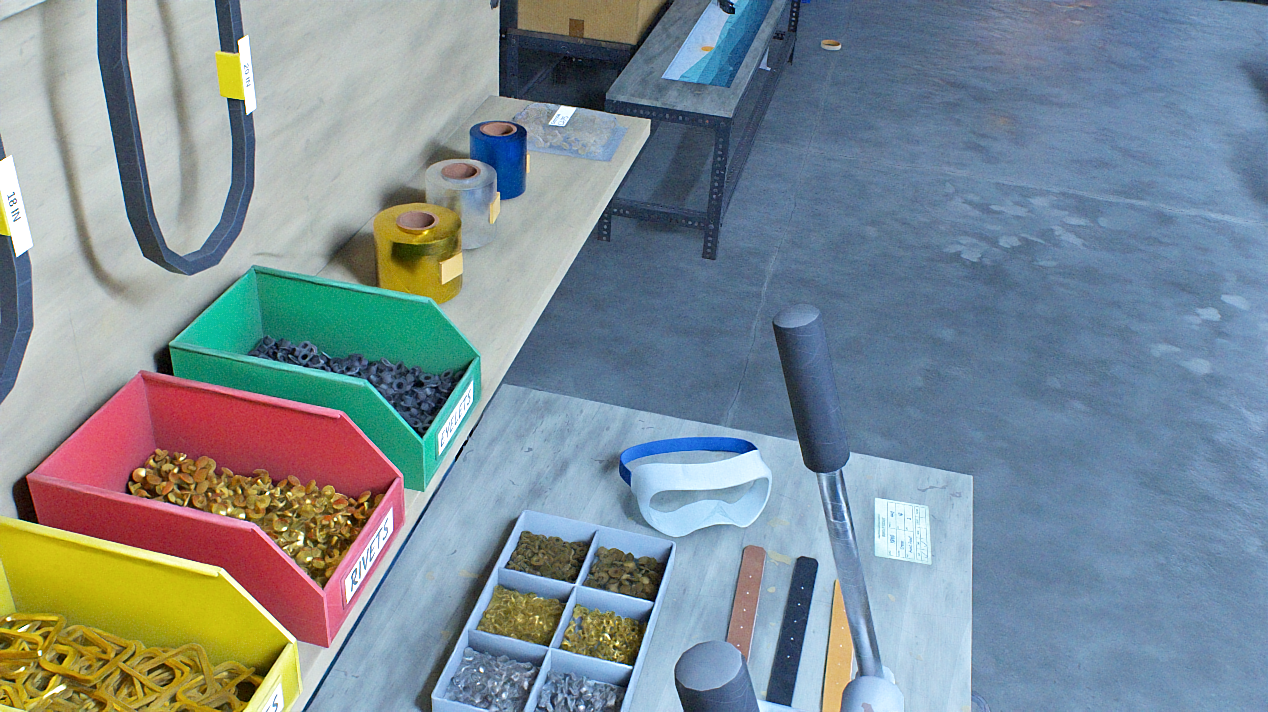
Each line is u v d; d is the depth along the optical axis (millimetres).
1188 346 3282
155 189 722
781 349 659
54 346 656
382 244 907
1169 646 2331
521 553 1263
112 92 585
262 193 852
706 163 4096
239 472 732
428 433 738
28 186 612
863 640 758
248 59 684
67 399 676
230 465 731
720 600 1245
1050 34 5548
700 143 4236
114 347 711
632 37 3849
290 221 902
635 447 1415
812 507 1378
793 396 671
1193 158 4407
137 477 710
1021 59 5222
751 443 1408
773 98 4645
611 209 3520
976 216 3881
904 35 5398
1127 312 3418
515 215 1071
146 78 693
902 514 1377
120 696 585
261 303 834
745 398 2945
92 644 625
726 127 3299
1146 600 2435
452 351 815
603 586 1245
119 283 704
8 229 517
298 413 694
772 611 1236
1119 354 3225
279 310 833
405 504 738
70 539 589
